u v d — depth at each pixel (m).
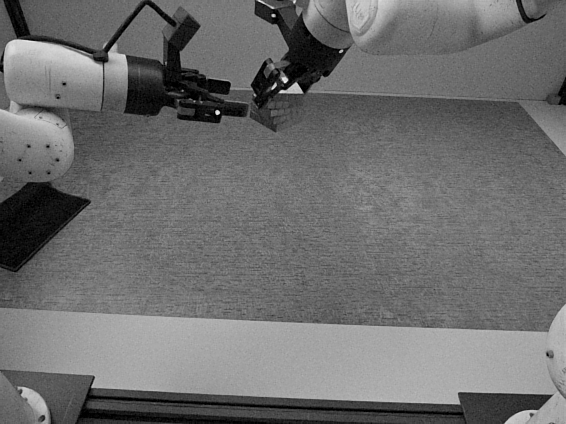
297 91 0.623
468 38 0.415
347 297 0.717
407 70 1.303
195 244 0.805
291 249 0.801
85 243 0.798
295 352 0.635
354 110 1.252
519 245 0.825
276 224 0.854
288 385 0.594
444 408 0.543
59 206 0.873
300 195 0.930
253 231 0.837
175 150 1.058
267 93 0.563
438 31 0.390
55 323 0.661
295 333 0.660
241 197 0.919
